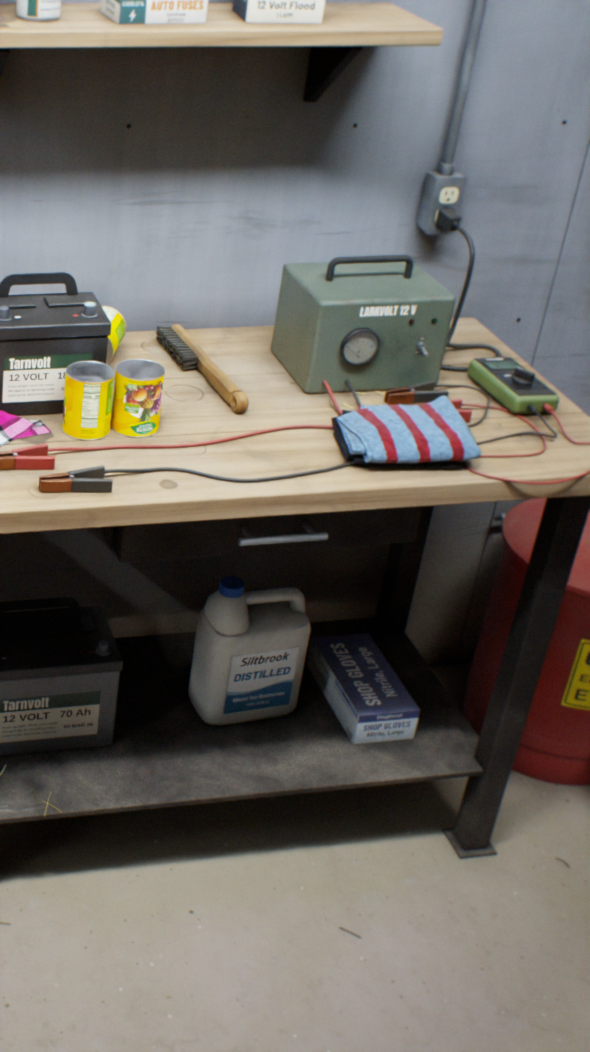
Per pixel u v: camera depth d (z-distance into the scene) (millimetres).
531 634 2327
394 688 2582
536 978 2344
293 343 2345
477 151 2452
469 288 2596
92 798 2400
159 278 2473
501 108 2418
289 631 2493
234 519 2106
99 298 2473
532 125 2445
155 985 2305
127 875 2515
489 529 2911
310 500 2038
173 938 2392
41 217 2374
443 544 2910
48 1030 2221
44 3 2045
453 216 2414
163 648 2780
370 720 2521
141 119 2314
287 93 2335
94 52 2242
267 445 2153
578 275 2623
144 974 2324
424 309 2262
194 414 2236
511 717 2423
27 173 2328
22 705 2431
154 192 2386
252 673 2517
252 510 2029
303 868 2545
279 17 2107
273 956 2366
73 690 2434
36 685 2413
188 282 2487
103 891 2480
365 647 2689
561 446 2184
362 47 2316
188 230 2434
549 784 2764
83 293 2246
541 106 2429
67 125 2297
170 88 2295
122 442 2146
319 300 2233
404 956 2376
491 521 2901
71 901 2457
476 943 2406
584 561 2571
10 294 2438
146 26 2061
